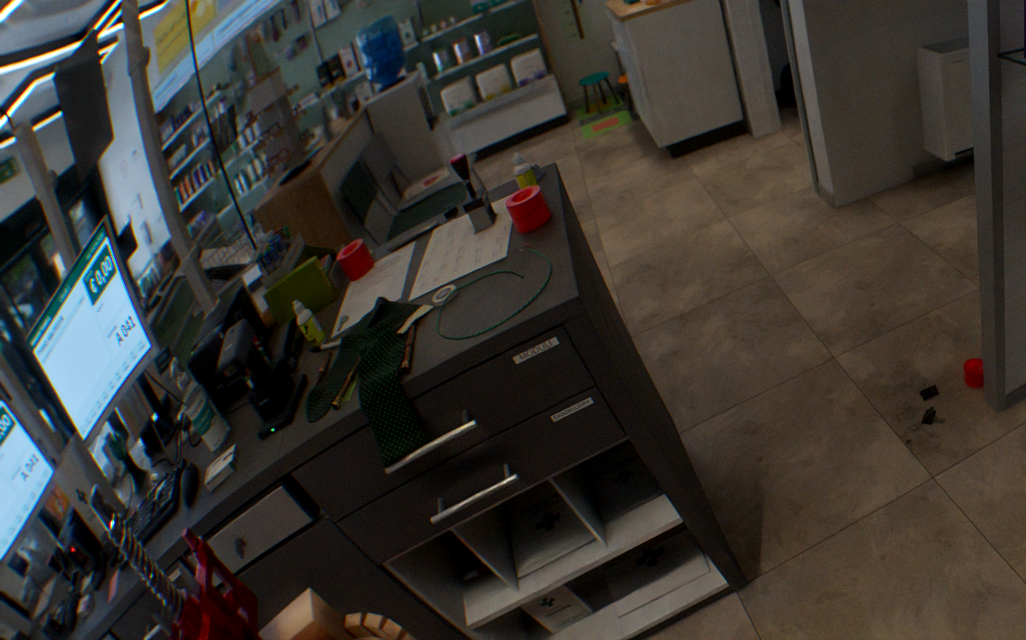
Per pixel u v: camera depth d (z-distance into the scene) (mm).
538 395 819
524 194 938
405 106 2333
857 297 2288
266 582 538
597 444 929
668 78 3093
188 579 185
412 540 753
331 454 602
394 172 2446
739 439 1782
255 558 523
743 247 2582
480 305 786
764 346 2096
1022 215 1470
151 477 390
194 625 175
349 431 615
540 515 1129
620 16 2744
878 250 2520
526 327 759
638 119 3978
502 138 3786
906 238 2581
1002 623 1353
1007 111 1274
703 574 1342
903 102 2720
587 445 917
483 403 761
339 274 864
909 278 2367
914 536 1536
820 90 2444
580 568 1058
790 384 1955
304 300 772
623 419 939
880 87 2608
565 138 3870
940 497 1626
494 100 3603
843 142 2645
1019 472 1683
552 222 967
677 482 1077
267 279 703
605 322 1021
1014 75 1233
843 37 2374
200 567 232
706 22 3055
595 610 1252
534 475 873
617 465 1231
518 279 834
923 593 1415
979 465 1704
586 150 3633
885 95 2645
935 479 1672
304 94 2683
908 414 1852
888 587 1427
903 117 2764
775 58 3730
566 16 3958
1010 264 1536
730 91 3366
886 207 2785
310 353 710
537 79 3774
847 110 2572
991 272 1521
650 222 2804
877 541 1525
